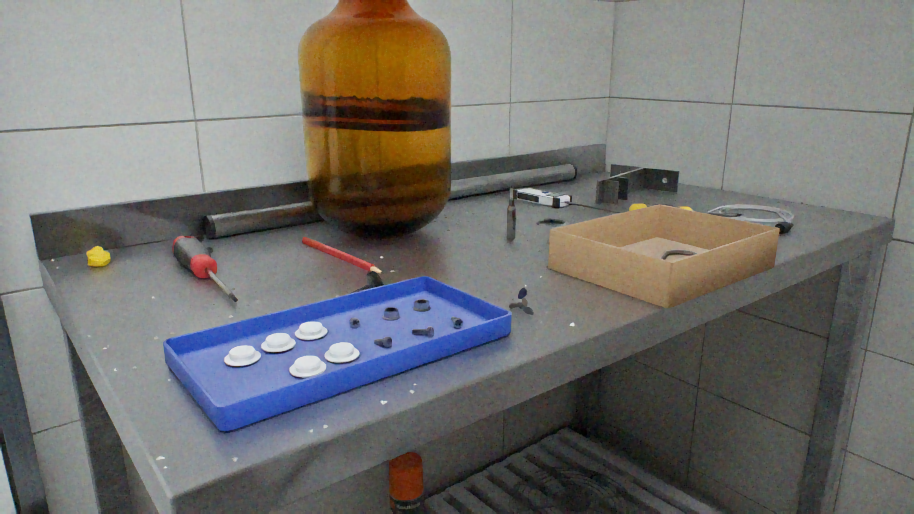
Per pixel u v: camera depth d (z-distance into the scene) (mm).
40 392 872
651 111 1378
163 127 892
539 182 1285
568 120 1388
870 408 1138
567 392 1609
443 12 1130
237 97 945
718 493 1421
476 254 840
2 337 771
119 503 913
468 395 510
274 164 1003
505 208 1098
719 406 1379
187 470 400
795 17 1118
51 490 910
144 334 598
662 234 900
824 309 1169
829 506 1229
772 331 1254
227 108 939
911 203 1032
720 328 1342
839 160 1104
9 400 791
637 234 877
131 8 835
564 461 1483
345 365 530
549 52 1308
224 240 907
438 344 539
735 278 729
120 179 873
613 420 1629
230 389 492
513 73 1262
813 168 1140
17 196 806
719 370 1362
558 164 1367
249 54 941
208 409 448
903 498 1122
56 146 819
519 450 1544
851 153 1087
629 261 682
